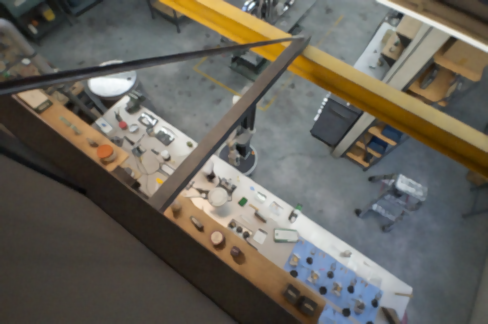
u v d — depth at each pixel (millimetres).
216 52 540
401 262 3218
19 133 409
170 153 2726
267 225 2448
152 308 159
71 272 126
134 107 2900
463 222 3489
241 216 2465
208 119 4003
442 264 3232
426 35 1997
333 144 3717
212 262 341
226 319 283
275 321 315
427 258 3255
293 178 3643
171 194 730
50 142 405
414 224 3441
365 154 3728
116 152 1678
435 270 3196
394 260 3224
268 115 4095
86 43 4582
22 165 260
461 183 3748
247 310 319
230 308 319
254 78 4367
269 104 4192
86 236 197
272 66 967
